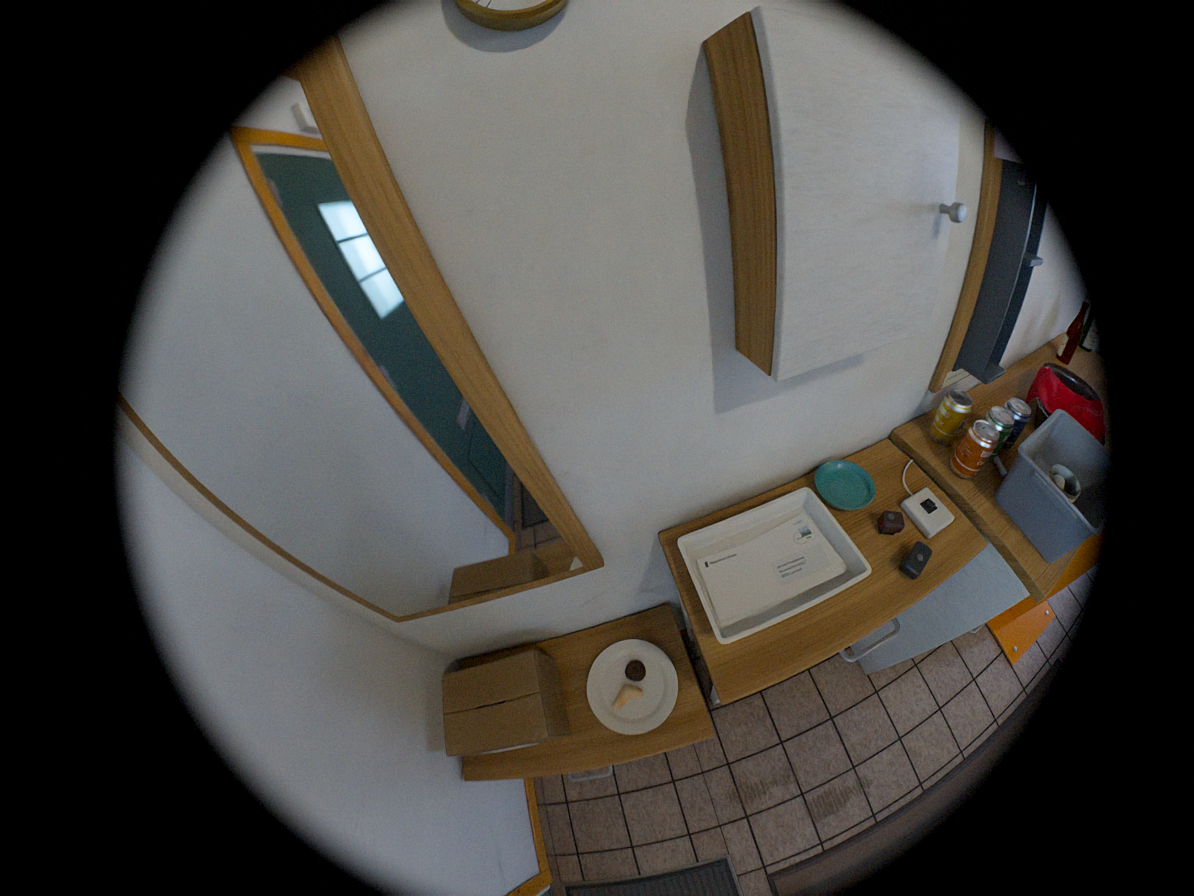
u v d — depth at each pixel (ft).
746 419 1.515
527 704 2.117
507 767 2.094
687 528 1.943
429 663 2.538
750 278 0.920
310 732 1.154
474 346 0.930
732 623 1.471
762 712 3.009
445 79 0.481
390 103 0.478
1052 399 1.380
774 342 0.936
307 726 1.160
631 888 1.817
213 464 0.844
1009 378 1.843
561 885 1.914
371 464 1.083
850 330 0.930
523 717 2.046
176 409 0.650
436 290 0.780
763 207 0.706
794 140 0.525
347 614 1.919
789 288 0.790
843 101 0.453
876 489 1.738
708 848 2.043
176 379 0.596
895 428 1.937
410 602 1.813
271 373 0.750
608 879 1.939
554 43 0.478
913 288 0.859
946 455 1.643
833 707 2.774
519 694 2.183
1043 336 1.841
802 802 2.139
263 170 0.407
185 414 0.679
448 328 0.858
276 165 0.417
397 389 0.929
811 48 0.365
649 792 2.659
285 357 0.740
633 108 0.632
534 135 0.638
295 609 1.504
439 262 0.795
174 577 0.775
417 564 1.554
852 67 0.386
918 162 0.553
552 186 0.739
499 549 1.613
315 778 0.981
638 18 0.453
